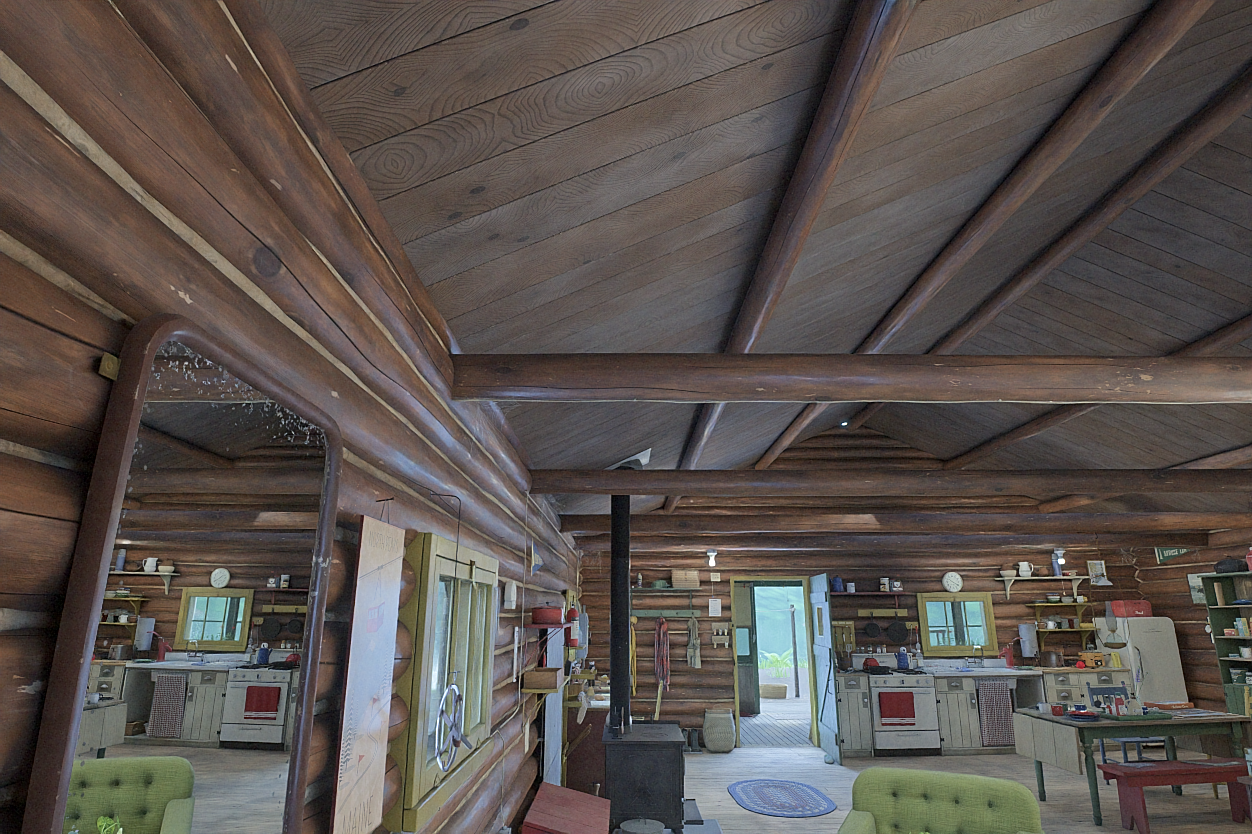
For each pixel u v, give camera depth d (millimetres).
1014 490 3874
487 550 2606
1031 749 5369
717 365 2125
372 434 1432
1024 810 2785
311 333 1223
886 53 1495
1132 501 7519
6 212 580
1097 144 3136
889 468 8838
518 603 3409
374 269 1431
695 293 2696
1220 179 3633
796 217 2150
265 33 995
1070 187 3598
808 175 1959
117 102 690
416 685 1654
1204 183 3702
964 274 4367
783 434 7262
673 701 8022
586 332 2583
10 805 592
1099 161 3395
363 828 1279
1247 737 4874
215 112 906
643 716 7866
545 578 4600
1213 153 3519
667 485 3888
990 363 2127
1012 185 2916
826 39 1591
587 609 8333
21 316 572
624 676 4744
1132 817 4565
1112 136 3123
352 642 1244
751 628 10829
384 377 1532
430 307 1917
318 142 1214
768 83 1655
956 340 5970
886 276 3634
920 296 3916
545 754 4163
